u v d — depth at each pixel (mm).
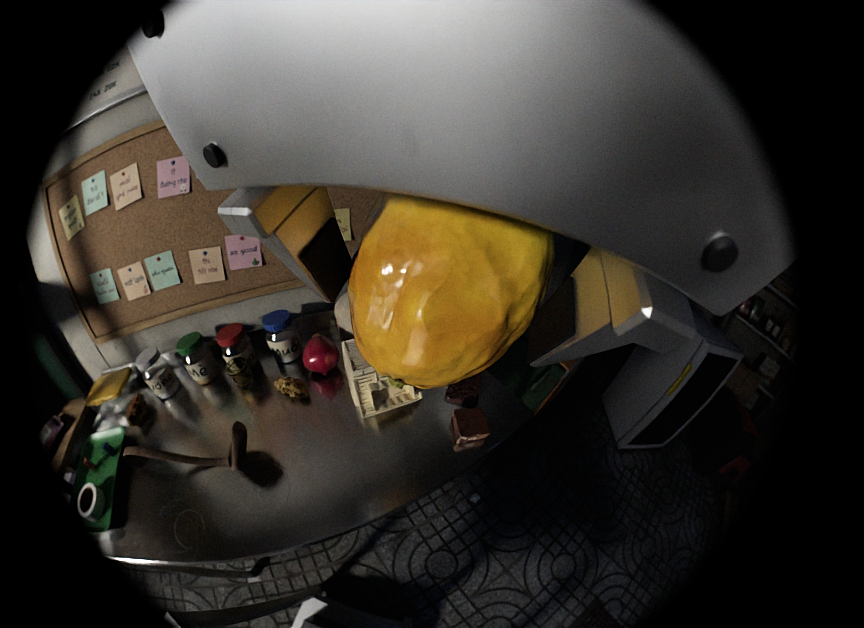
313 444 298
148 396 277
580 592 281
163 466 178
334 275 91
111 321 224
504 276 70
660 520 384
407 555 563
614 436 925
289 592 343
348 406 371
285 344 424
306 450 286
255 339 476
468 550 573
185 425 261
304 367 444
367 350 91
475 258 68
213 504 169
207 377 352
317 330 564
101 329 206
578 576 352
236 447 204
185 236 291
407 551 579
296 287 494
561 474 823
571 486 752
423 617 325
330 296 93
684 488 445
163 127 161
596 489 696
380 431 332
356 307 86
